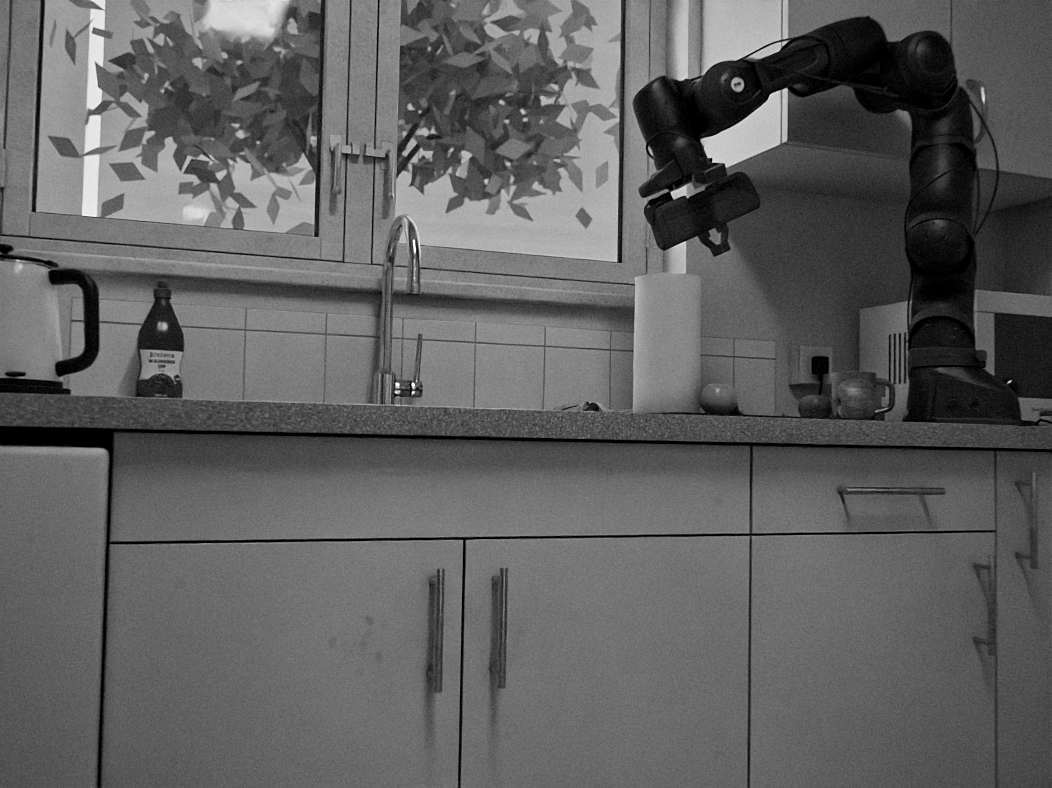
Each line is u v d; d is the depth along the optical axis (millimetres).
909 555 1826
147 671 1387
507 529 1570
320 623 1468
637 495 1648
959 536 1866
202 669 1411
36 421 1315
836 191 2461
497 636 1558
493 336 2186
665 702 1651
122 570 1381
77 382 1903
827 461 1775
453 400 2150
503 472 1571
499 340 2190
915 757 1814
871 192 2464
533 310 2226
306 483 1469
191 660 1406
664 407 1756
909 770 1809
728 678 1692
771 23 2132
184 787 1397
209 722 1411
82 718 1320
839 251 2507
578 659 1602
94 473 1336
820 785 1745
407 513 1518
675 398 1756
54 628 1313
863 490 1745
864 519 1796
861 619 1786
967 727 1856
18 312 1606
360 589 1490
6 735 1290
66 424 1327
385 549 1504
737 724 1694
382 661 1496
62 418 1326
